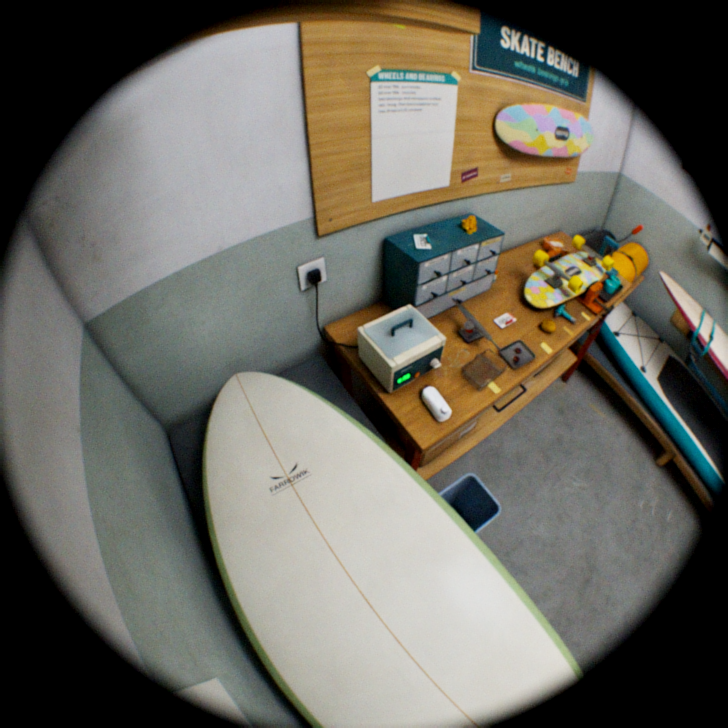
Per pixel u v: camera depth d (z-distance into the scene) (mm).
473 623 499
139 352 789
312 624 512
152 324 765
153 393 907
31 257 384
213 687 312
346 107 631
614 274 1371
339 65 532
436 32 529
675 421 1387
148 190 537
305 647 478
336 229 893
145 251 629
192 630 414
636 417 1857
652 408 1525
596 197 1632
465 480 1352
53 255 466
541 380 1782
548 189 1304
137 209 549
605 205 1788
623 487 1562
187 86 416
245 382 975
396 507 673
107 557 332
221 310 876
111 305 652
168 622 365
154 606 363
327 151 703
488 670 425
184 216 635
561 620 1142
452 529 637
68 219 445
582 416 1900
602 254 1381
